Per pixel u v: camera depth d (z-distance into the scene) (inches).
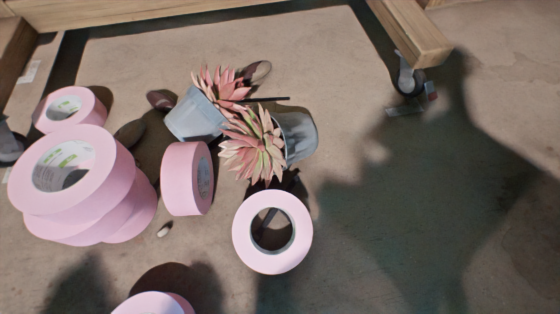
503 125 22.60
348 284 16.47
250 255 15.36
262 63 24.85
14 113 24.20
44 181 12.95
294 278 16.69
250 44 28.79
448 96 24.41
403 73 22.76
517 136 21.99
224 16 31.59
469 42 28.36
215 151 21.71
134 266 17.22
